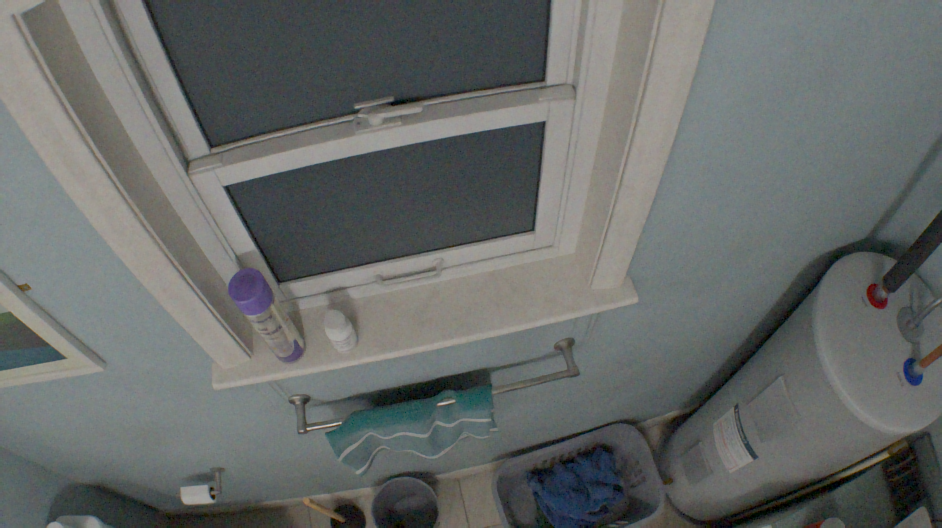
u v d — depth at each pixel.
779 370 1.151
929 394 0.866
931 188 1.017
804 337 1.049
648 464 1.809
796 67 0.605
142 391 0.944
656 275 0.999
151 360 0.852
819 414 0.999
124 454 1.235
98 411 0.985
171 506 1.817
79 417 0.995
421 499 2.012
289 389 1.058
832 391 0.941
